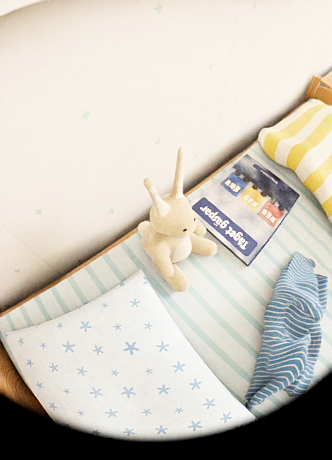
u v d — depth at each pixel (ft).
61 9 0.624
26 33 0.607
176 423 0.717
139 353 1.020
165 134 1.547
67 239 1.583
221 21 1.135
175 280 1.465
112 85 1.022
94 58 0.865
